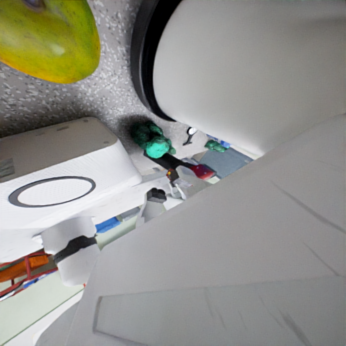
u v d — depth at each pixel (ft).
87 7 0.236
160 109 0.598
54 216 0.585
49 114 0.455
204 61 0.317
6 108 0.384
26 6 0.186
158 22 0.356
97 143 0.425
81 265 1.154
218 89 0.328
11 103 0.381
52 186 0.418
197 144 1.443
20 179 0.332
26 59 0.234
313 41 0.221
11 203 0.378
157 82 0.446
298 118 0.261
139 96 0.555
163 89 0.448
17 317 4.505
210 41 0.297
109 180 0.584
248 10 0.259
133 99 0.578
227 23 0.275
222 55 0.292
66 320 0.905
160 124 0.820
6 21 0.188
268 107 0.283
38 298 4.903
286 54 0.239
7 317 4.470
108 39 0.378
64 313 0.960
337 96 0.221
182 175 0.290
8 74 0.334
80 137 0.446
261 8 0.252
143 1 0.336
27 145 0.417
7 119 0.406
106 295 0.230
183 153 1.444
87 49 0.265
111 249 0.311
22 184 0.348
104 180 0.556
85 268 1.147
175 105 0.470
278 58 0.245
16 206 0.405
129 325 0.167
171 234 0.183
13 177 0.334
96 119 0.512
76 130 0.473
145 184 1.775
